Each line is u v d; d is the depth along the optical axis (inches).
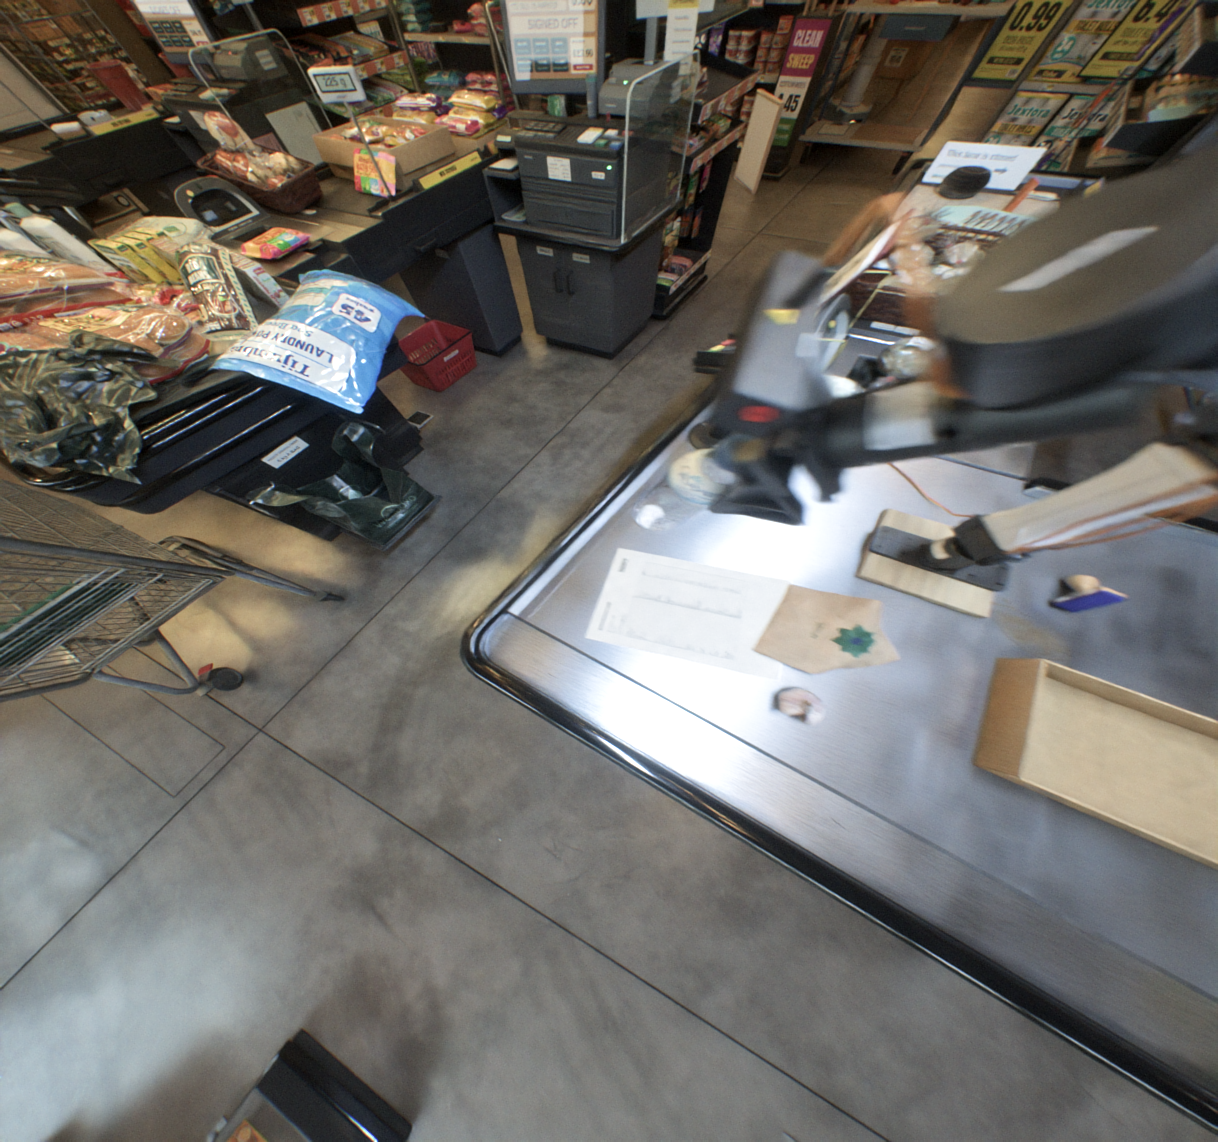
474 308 72.61
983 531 18.18
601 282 64.30
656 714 20.36
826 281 5.82
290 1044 35.01
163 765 48.21
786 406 5.61
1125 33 83.09
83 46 151.64
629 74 46.90
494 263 68.09
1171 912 15.61
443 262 65.25
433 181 50.99
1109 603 19.93
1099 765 17.97
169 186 77.42
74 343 28.28
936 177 46.84
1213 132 33.77
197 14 62.13
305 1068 33.92
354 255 47.67
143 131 70.42
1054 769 17.96
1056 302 4.01
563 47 47.51
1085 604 20.59
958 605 21.45
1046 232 4.18
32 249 37.42
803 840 17.57
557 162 50.50
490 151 55.07
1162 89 45.80
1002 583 21.58
